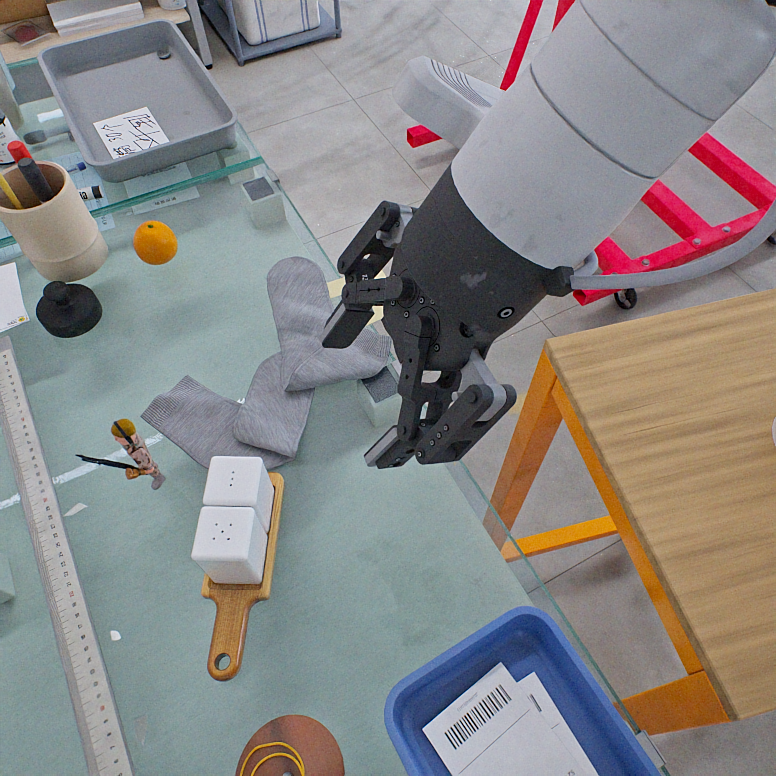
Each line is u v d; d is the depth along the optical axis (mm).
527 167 237
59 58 942
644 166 231
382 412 667
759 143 2136
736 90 214
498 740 468
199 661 561
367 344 669
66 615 525
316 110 2270
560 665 491
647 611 1306
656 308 1750
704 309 664
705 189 2015
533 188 239
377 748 523
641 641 1274
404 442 338
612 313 1742
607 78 213
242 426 601
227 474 510
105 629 577
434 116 279
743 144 2135
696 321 656
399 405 674
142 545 620
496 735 470
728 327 651
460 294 276
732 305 667
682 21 197
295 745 461
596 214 244
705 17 195
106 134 875
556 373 637
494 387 293
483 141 251
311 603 587
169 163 834
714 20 195
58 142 969
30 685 553
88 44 948
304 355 666
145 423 638
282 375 652
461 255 266
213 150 852
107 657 564
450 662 480
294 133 2198
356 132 2198
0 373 660
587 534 1256
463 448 322
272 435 599
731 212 1956
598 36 212
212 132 823
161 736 530
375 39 2523
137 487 654
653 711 593
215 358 743
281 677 553
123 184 915
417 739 472
